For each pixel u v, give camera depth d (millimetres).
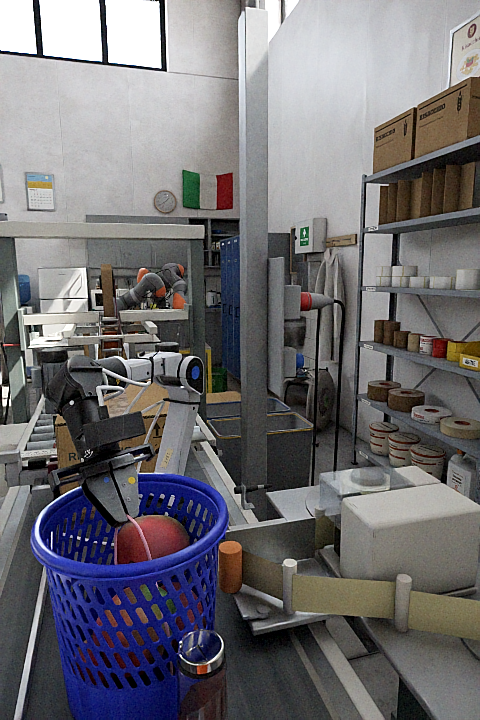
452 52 2686
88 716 601
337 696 667
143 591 634
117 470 656
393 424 3269
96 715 594
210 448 1615
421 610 700
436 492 817
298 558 888
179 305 4107
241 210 1640
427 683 623
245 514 1171
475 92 2234
